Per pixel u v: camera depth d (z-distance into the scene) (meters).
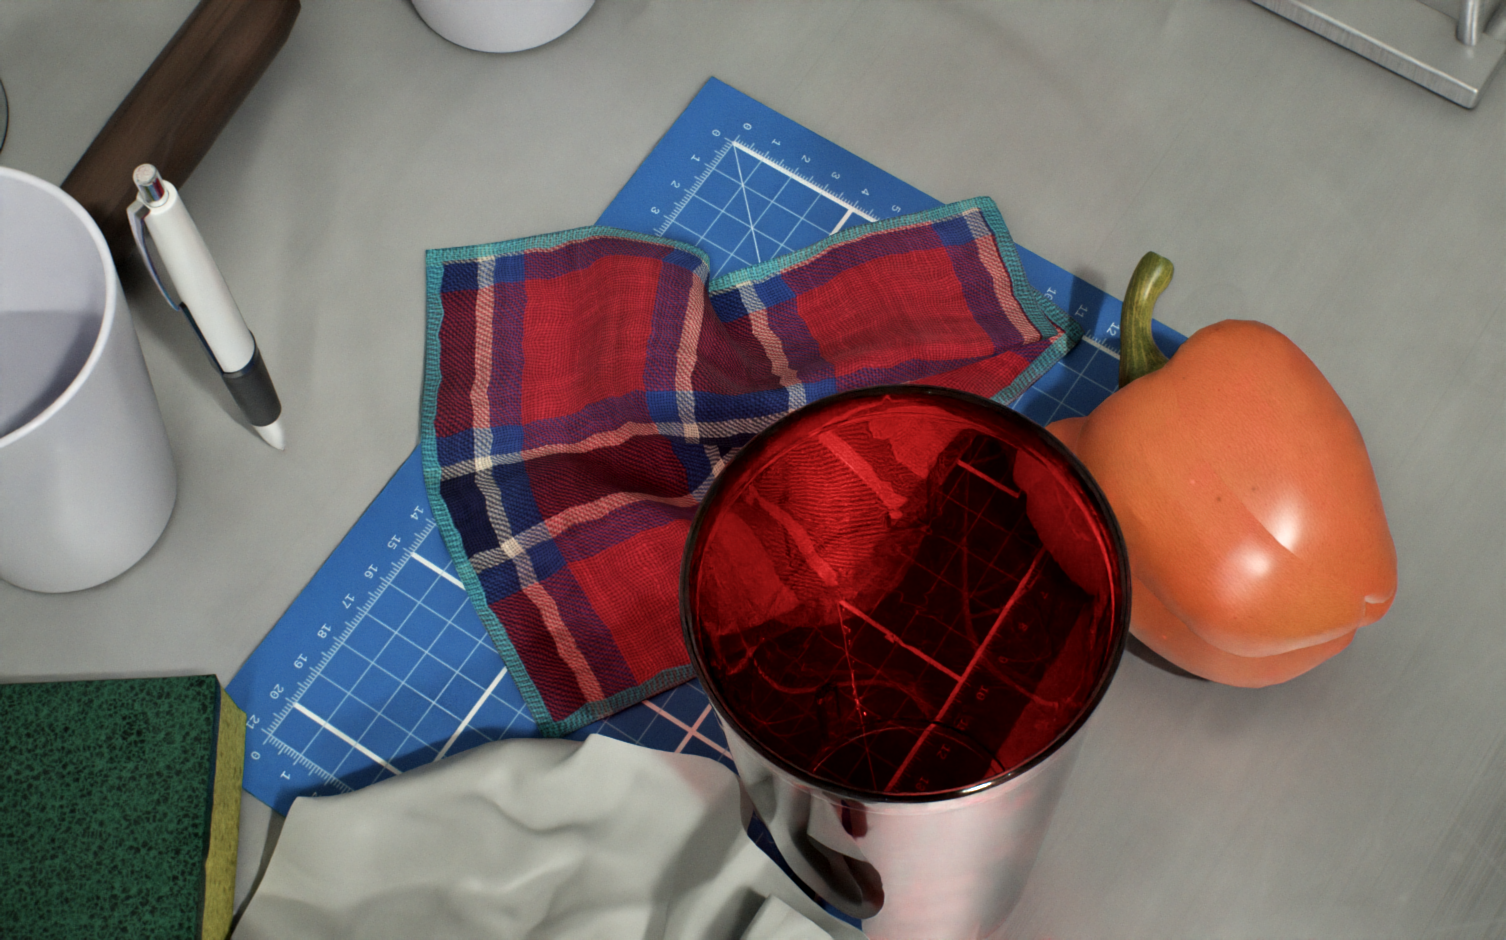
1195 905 0.658
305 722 0.687
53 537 0.668
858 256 0.731
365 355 0.736
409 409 0.728
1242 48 0.765
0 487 0.630
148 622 0.705
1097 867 0.664
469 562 0.701
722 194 0.749
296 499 0.718
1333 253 0.735
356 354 0.736
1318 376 0.644
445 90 0.772
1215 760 0.674
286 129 0.769
